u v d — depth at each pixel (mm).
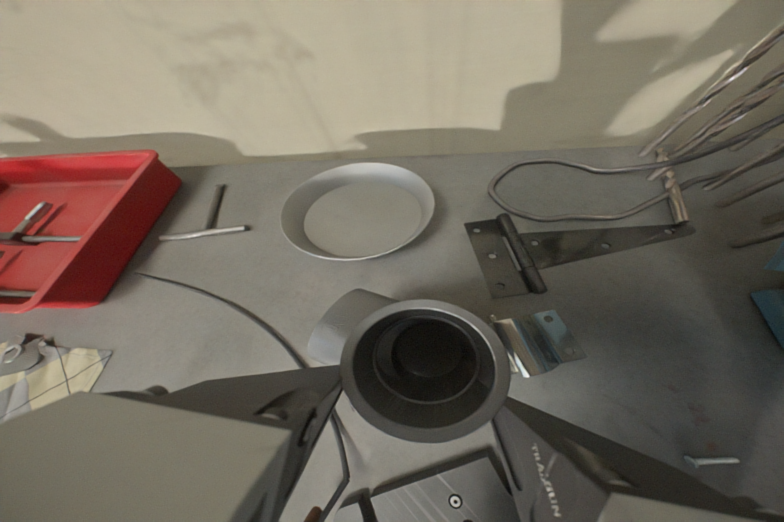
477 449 161
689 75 213
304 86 240
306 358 201
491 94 239
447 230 244
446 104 251
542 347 172
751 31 182
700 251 206
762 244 203
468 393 101
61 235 299
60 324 243
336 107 261
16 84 253
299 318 218
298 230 241
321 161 315
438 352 192
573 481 52
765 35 184
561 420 81
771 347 169
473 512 140
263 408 56
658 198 226
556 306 198
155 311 238
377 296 144
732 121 179
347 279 231
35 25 202
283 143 315
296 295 229
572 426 77
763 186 192
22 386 216
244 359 206
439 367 187
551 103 244
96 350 225
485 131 281
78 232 298
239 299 234
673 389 164
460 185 270
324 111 266
